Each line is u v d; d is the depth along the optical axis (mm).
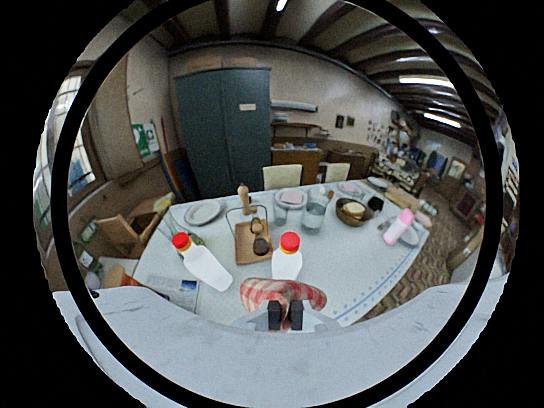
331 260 371
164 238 411
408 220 302
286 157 1803
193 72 679
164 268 295
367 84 1532
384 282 261
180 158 1545
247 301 109
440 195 2390
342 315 211
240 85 954
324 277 321
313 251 410
